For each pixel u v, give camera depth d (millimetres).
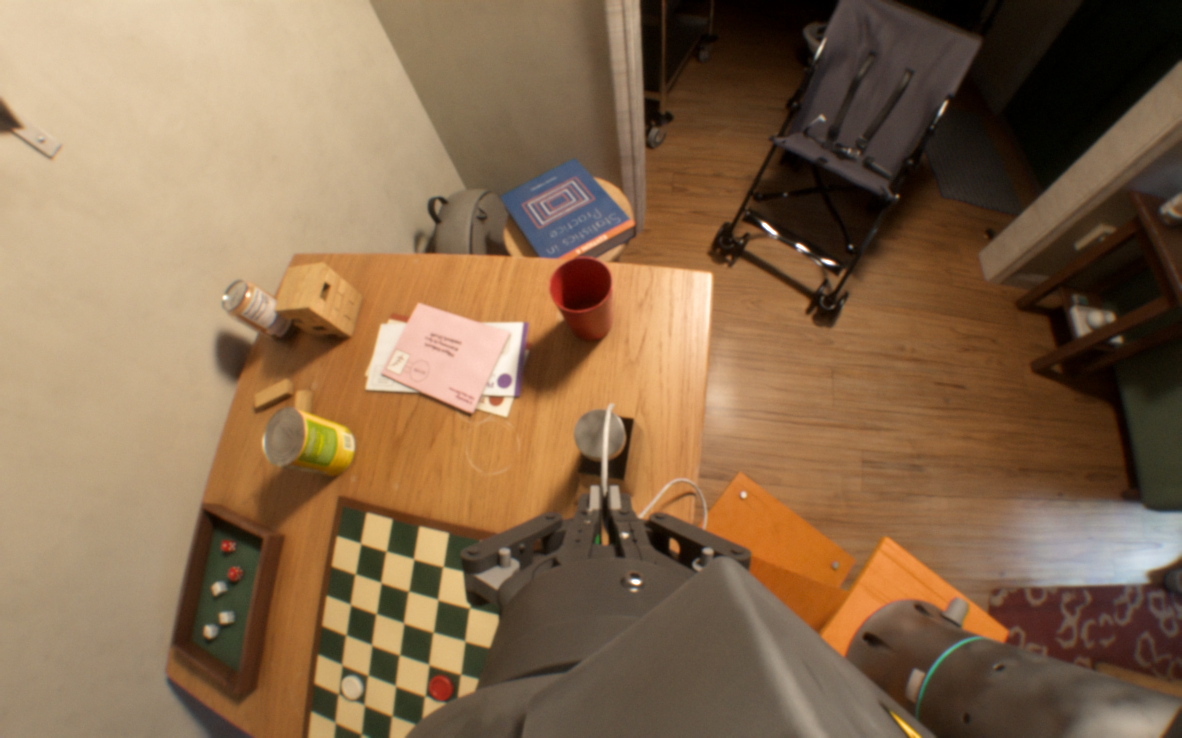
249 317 526
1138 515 860
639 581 102
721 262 1403
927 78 856
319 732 376
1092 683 144
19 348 285
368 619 431
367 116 846
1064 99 1146
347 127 793
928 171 1474
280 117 616
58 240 314
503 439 511
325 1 627
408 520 475
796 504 1088
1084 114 1059
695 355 523
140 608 419
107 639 363
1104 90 952
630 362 530
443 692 387
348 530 476
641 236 1479
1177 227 624
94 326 372
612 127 1059
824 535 1044
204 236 523
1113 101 930
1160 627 715
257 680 410
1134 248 869
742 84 1773
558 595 102
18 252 274
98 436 382
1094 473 945
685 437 487
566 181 957
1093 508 907
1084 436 995
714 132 1652
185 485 518
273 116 601
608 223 894
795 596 628
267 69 558
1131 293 898
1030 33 1252
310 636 434
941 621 317
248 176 582
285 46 578
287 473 525
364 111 832
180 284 494
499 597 138
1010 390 1101
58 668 295
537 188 960
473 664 404
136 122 376
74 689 307
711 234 1451
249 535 490
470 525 475
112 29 310
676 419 496
